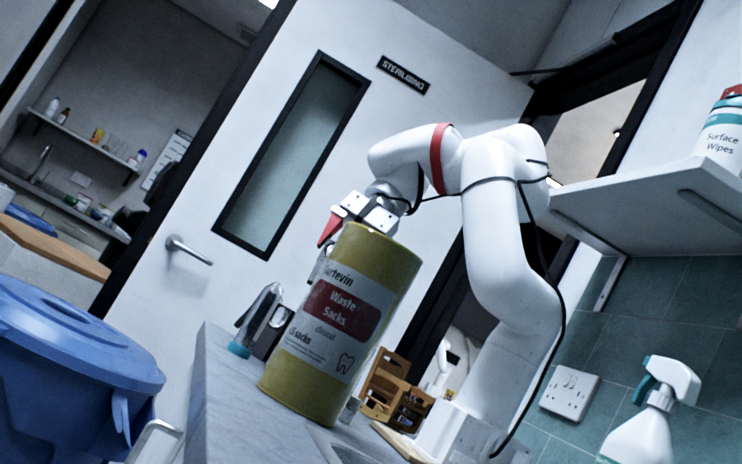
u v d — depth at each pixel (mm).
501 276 935
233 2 5404
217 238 2309
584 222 1336
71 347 1559
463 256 2498
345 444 725
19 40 2848
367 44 2436
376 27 2446
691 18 1699
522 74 2482
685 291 1166
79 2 3272
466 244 993
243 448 465
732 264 1098
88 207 5927
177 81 6129
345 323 784
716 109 1061
